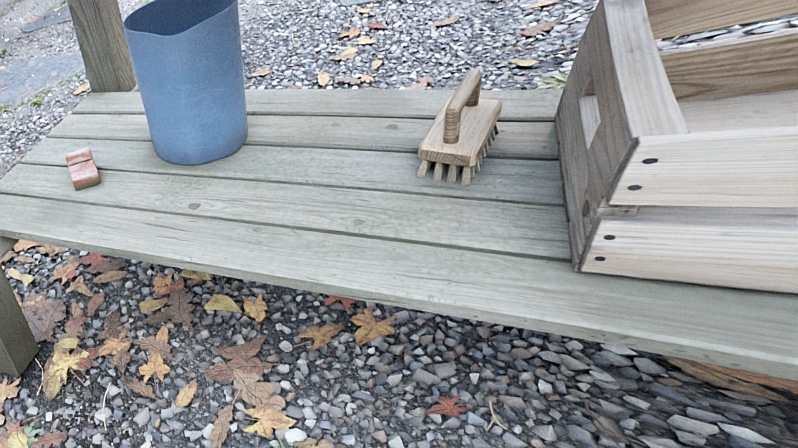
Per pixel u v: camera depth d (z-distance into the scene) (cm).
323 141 72.5
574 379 65.5
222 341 85.2
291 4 184.6
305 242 59.1
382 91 77.9
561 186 54.6
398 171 63.6
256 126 80.0
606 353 66.6
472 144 57.0
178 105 70.4
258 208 65.7
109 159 84.6
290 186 67.2
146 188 75.6
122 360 86.6
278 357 79.9
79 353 90.1
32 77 197.4
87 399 83.6
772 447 59.7
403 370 72.3
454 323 74.9
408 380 71.3
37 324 97.9
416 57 134.7
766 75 56.6
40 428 82.2
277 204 65.3
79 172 80.1
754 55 56.0
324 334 79.8
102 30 97.6
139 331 90.7
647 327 42.1
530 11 135.6
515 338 70.9
